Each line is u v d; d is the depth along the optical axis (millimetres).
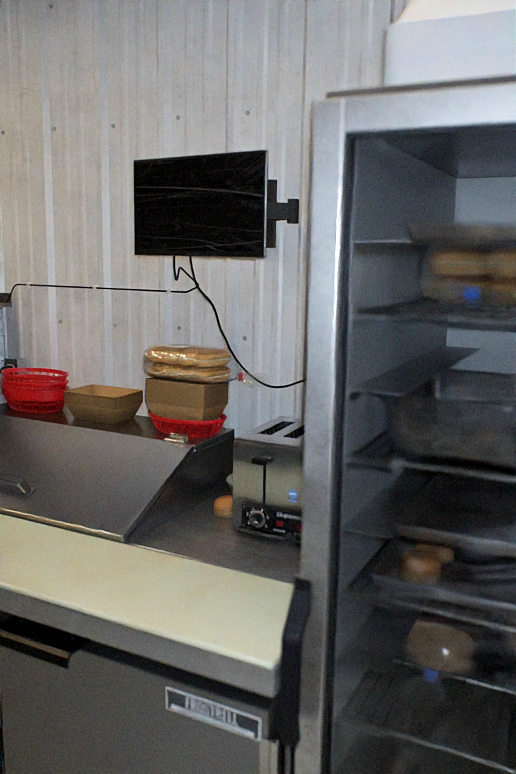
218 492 1980
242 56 1921
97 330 2284
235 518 1696
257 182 1566
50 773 1457
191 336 2124
